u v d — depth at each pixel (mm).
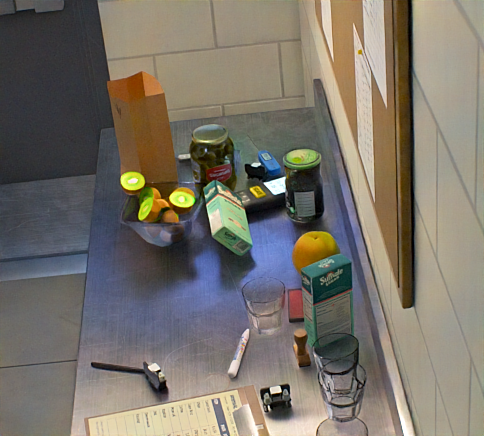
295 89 3747
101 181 2808
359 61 1927
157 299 2366
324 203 2629
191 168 2823
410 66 1541
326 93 2917
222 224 2423
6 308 3931
